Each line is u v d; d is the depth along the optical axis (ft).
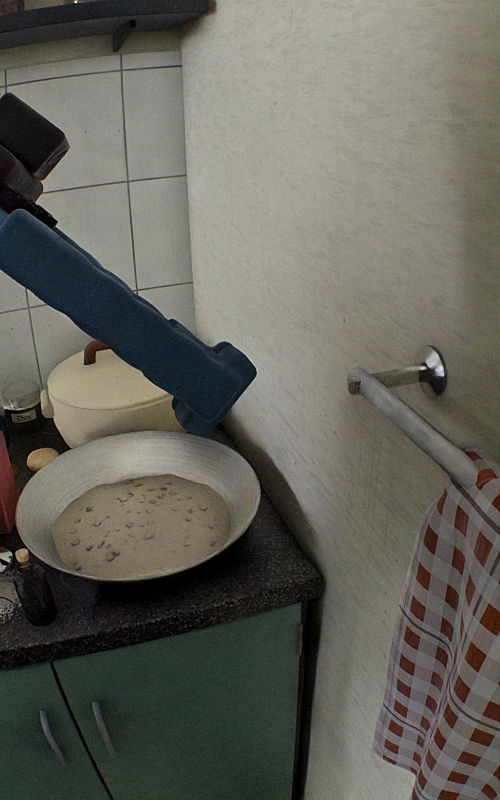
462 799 1.194
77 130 3.215
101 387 3.166
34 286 0.716
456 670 1.125
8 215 0.695
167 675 2.517
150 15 2.448
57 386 3.266
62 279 0.725
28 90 3.015
